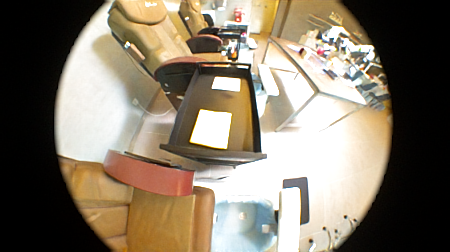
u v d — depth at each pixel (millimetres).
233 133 354
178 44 791
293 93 1566
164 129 1207
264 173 943
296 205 386
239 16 1820
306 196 759
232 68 500
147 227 256
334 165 894
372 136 1042
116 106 777
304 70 599
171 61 531
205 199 368
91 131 499
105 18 336
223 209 629
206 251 239
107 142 674
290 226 333
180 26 1693
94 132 530
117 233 188
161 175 242
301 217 648
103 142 626
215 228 546
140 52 491
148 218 280
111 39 501
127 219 268
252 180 825
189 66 552
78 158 353
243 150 323
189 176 293
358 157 881
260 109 1139
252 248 365
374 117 1351
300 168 937
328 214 595
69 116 296
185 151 238
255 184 751
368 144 964
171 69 567
